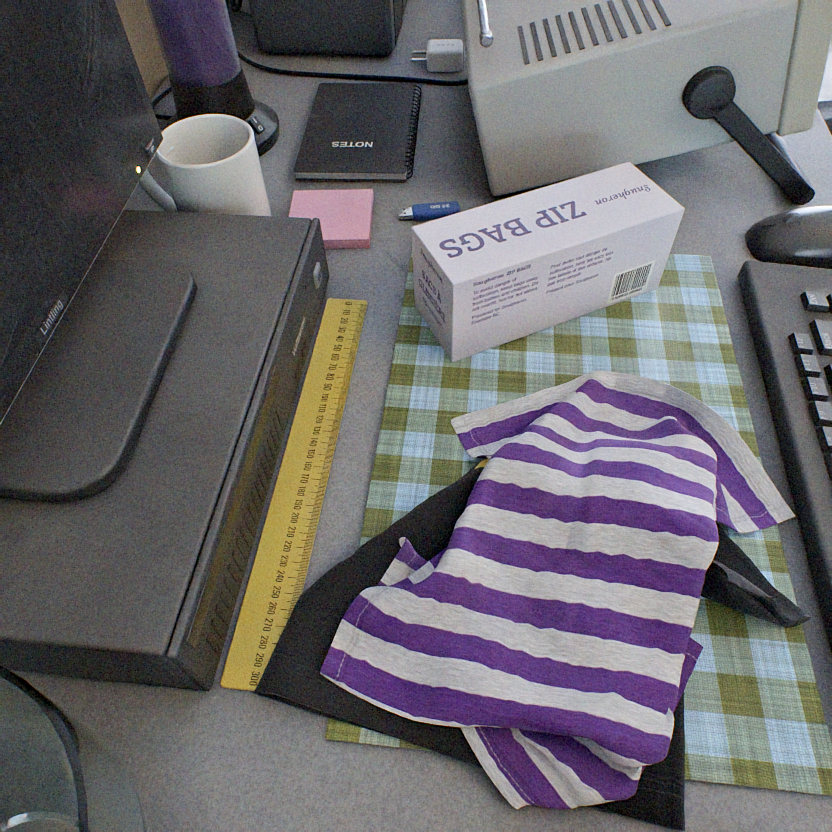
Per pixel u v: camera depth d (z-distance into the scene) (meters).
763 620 0.375
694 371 0.489
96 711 0.355
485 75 0.540
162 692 0.361
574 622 0.357
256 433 0.397
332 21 0.778
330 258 0.582
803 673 0.357
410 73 0.787
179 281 0.451
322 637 0.367
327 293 0.554
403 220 0.613
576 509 0.381
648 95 0.542
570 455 0.415
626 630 0.354
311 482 0.437
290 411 0.468
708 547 0.355
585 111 0.553
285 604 0.386
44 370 0.404
